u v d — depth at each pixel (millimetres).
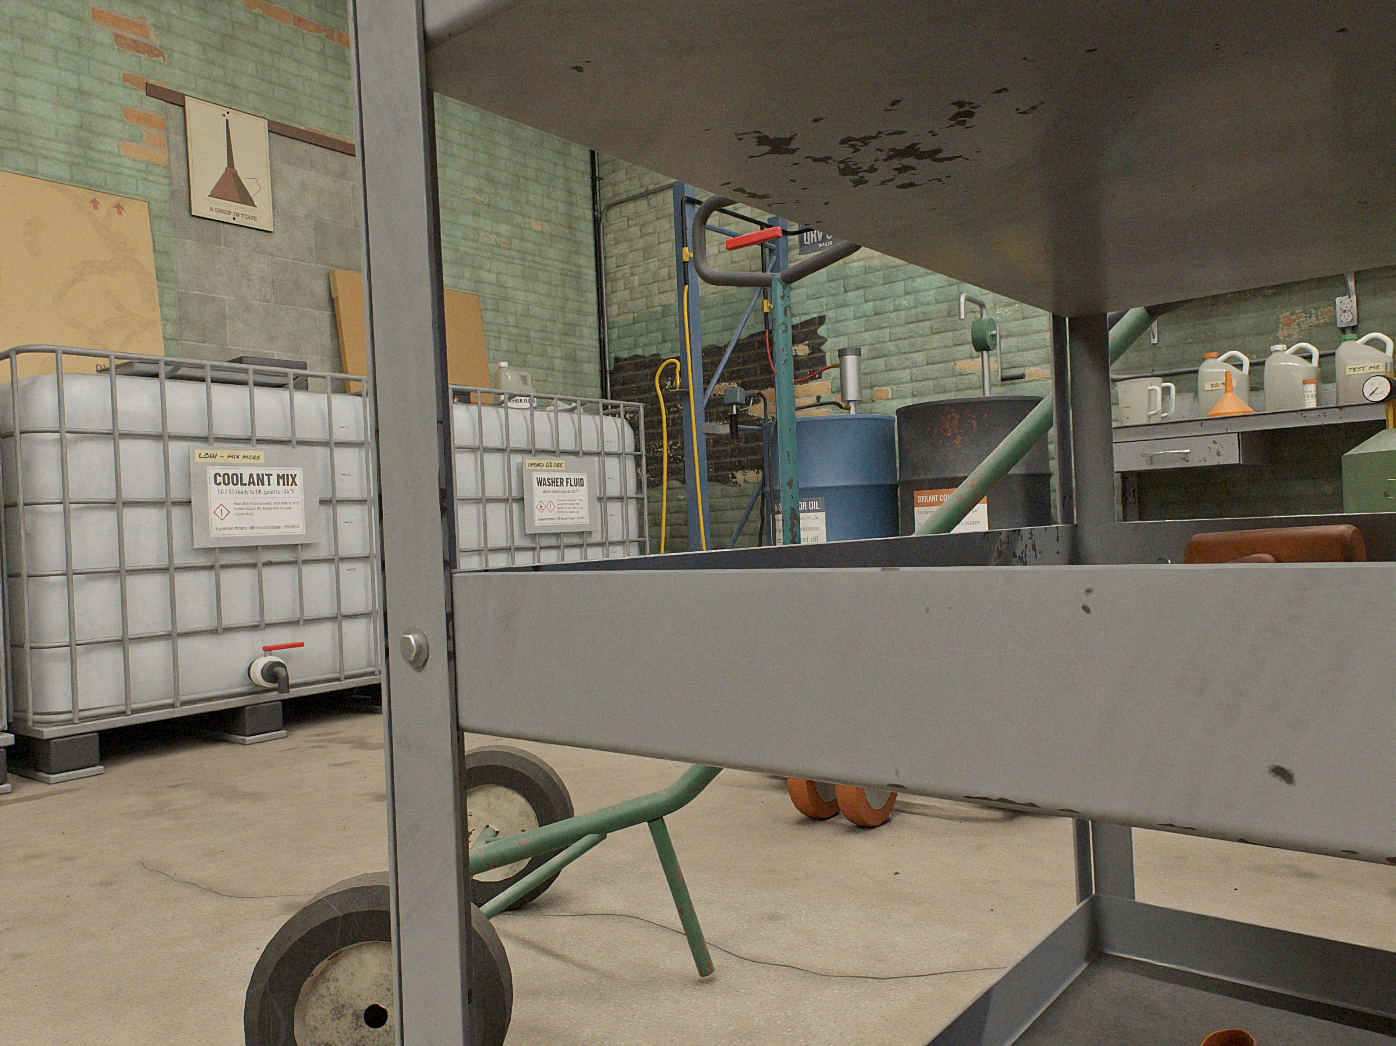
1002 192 653
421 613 429
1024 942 1453
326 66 4703
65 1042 1301
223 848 2088
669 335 5734
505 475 4002
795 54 448
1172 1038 910
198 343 4213
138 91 4077
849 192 638
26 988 1469
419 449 427
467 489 3866
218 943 1590
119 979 1479
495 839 1549
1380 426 3658
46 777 2772
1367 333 3713
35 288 3682
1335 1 429
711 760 342
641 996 1336
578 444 4315
